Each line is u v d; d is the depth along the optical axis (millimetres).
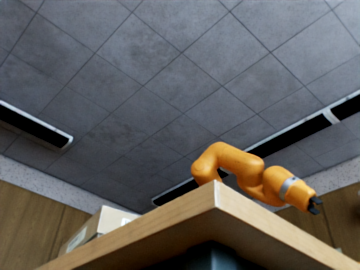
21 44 2649
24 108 3218
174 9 2366
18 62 2789
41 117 3309
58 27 2518
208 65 2732
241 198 324
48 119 3328
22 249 3512
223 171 3769
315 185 3789
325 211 3562
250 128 3311
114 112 3211
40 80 2932
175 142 3531
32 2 2371
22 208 3711
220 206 293
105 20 2455
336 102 2984
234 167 1021
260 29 2463
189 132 3395
